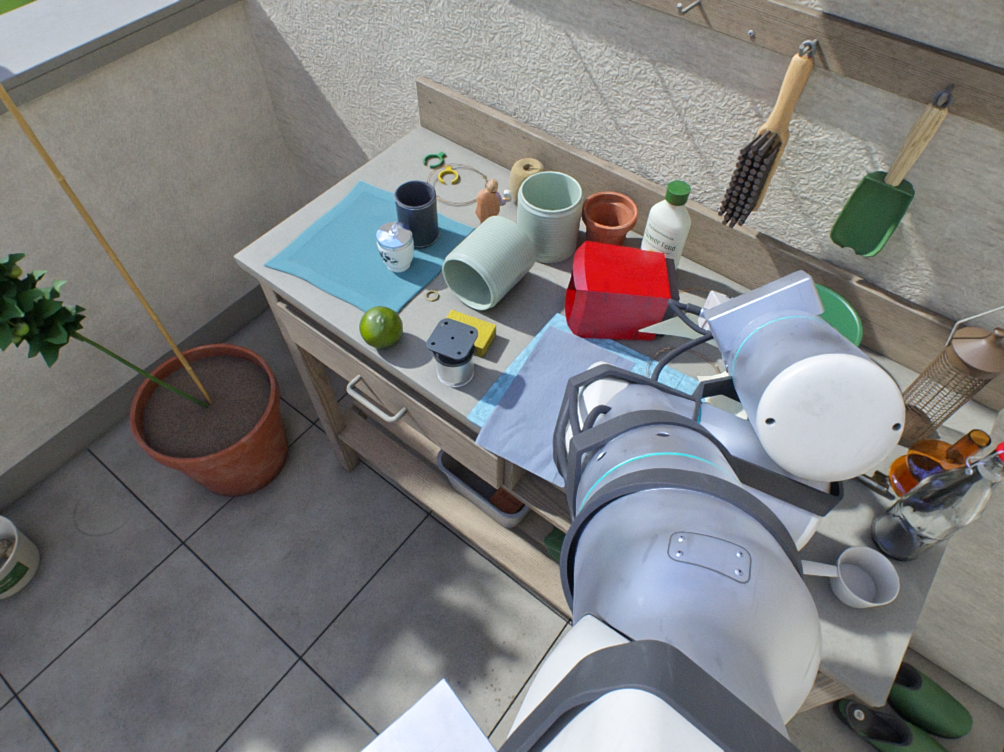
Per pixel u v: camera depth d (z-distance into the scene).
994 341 0.803
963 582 1.359
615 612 0.240
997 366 0.805
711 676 0.183
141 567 1.751
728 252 1.131
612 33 1.041
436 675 1.595
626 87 1.090
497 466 1.101
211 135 1.758
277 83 1.774
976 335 0.823
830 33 0.828
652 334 1.071
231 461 1.655
